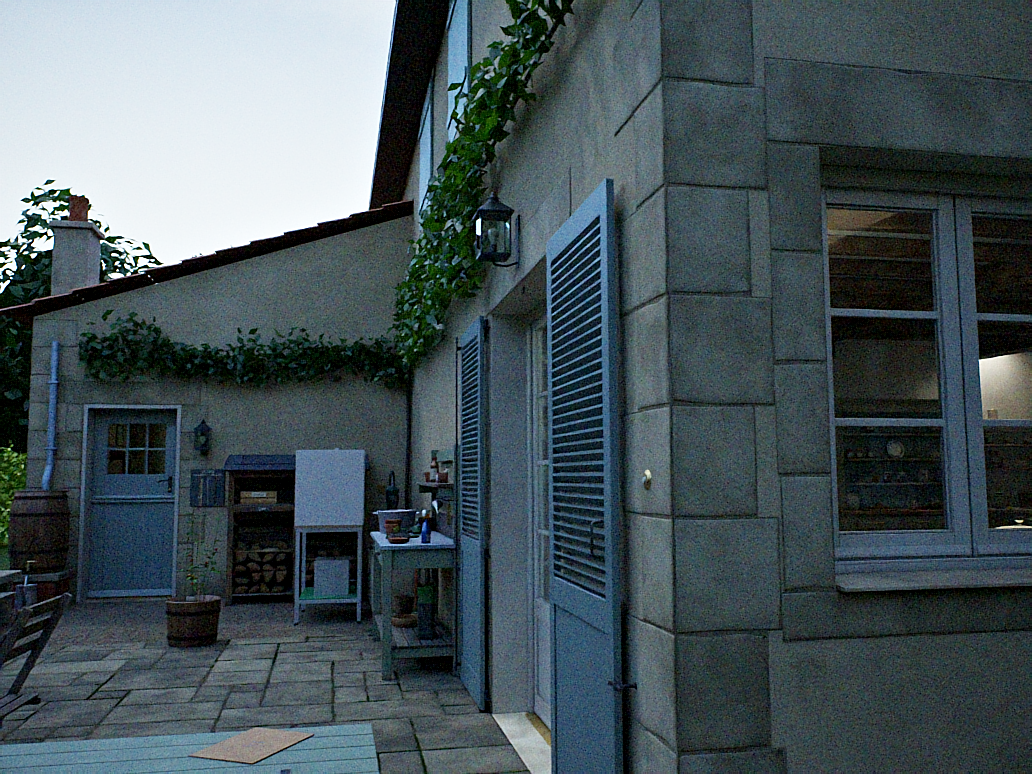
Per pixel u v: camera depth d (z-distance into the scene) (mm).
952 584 2504
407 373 10374
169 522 10111
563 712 3302
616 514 2754
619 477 2866
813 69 2617
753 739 2391
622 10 2901
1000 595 2573
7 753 2556
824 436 2514
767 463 2478
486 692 5075
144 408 9945
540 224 3999
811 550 2475
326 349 10156
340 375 10375
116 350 9777
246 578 9540
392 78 8770
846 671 2465
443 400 7480
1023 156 2729
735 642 2407
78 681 5930
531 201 4214
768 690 2415
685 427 2437
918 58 2695
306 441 10232
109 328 9938
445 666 6325
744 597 2424
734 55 2572
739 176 2539
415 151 10483
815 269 2558
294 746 2607
